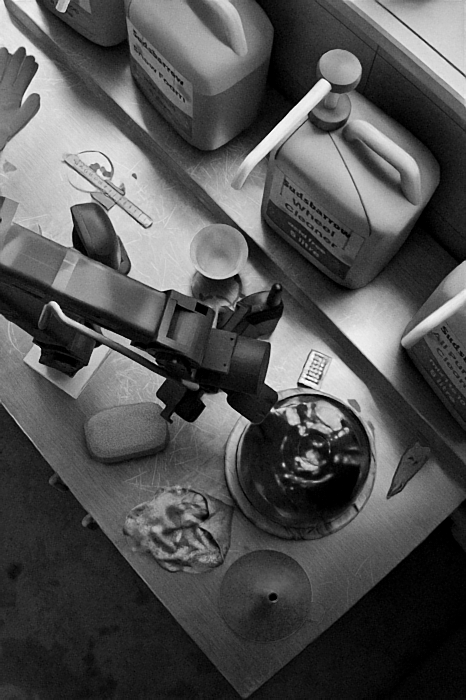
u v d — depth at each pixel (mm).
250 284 1242
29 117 1398
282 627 1040
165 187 1319
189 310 920
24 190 1352
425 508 1086
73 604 1934
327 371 1178
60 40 1388
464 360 950
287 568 1067
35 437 1204
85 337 1106
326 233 1069
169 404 1085
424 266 1162
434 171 983
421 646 1775
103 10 1272
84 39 1382
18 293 985
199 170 1267
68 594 1945
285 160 1022
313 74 1187
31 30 1452
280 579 1047
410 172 933
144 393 1205
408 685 1681
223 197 1245
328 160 986
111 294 894
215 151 1275
